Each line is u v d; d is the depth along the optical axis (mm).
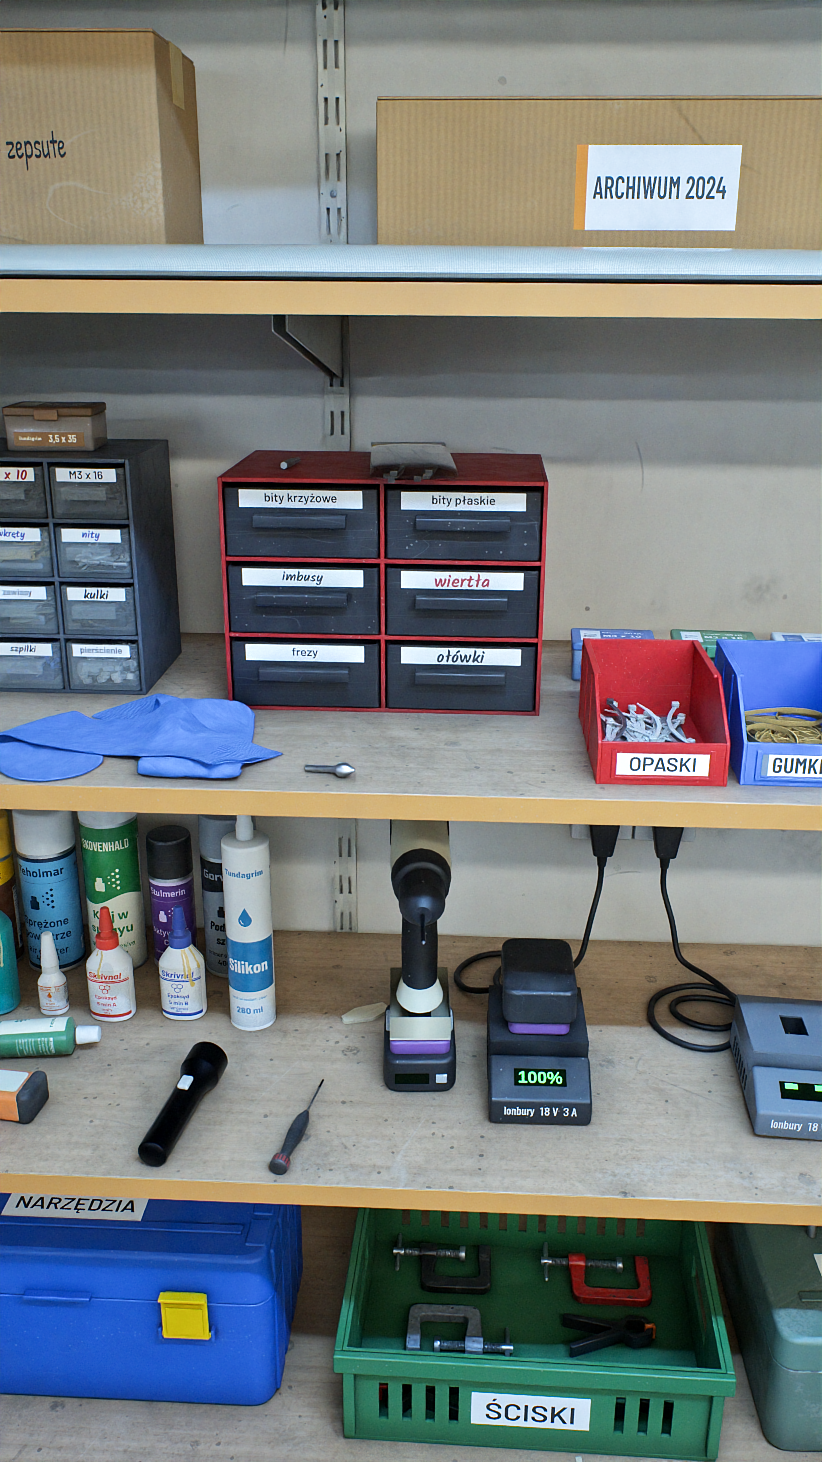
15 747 1044
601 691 1133
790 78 1200
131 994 1341
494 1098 1174
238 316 1301
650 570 1371
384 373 1313
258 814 979
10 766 1011
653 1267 1505
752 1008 1256
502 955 1263
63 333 1315
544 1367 1227
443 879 1133
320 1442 1282
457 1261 1512
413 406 1323
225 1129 1173
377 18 1200
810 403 1302
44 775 993
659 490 1341
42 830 1374
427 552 1095
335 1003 1378
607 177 1069
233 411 1334
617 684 1130
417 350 1304
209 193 1261
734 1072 1263
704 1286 1337
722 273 843
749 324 1279
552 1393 1247
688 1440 1256
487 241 1094
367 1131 1171
